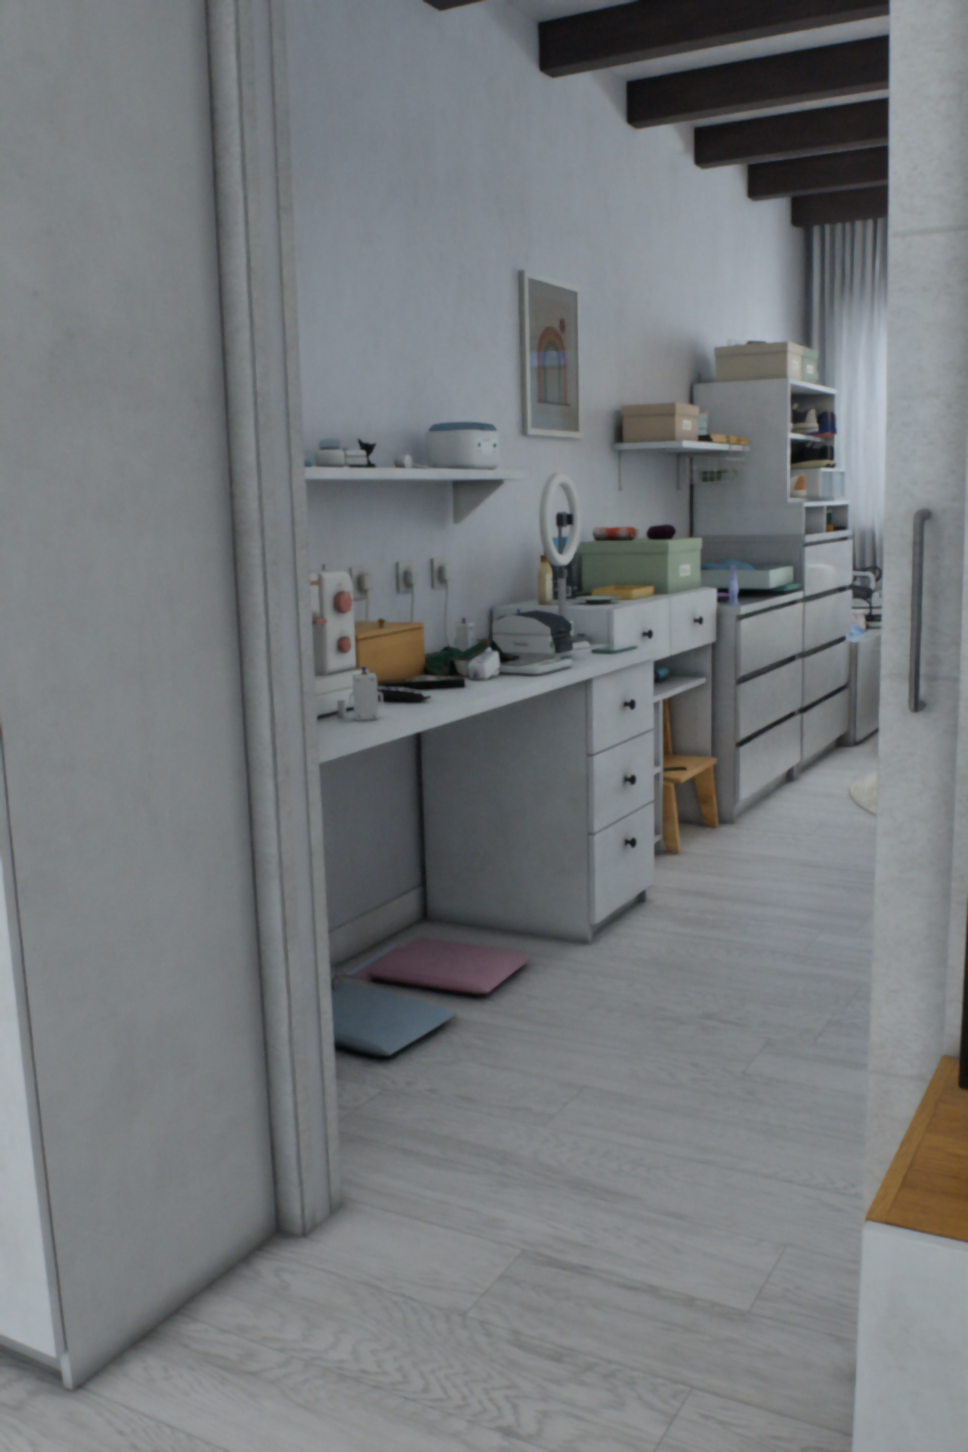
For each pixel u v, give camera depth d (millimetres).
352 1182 2248
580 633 3792
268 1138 2062
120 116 1646
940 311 1416
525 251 3994
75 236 1596
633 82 4559
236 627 1918
